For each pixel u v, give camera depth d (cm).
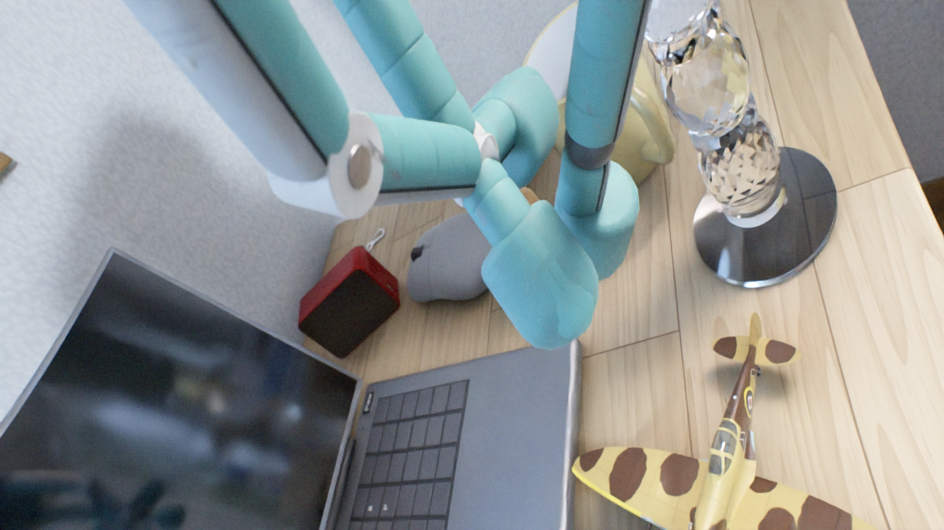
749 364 27.8
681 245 35.8
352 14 12.2
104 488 35.5
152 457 37.4
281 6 7.2
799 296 29.7
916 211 28.2
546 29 40.9
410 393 44.1
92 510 34.9
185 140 57.9
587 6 10.9
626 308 36.4
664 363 32.9
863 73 33.2
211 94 7.4
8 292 43.8
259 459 41.2
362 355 53.5
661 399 32.1
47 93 49.0
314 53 7.9
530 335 13.3
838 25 35.8
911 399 24.9
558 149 39.9
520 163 15.2
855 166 31.0
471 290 44.6
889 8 73.4
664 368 32.8
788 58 37.1
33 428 34.6
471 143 12.7
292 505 41.6
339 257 65.7
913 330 26.0
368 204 9.4
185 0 6.2
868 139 31.2
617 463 29.5
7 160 44.9
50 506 34.0
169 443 38.2
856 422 25.7
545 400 35.5
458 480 37.1
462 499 36.2
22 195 45.9
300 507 41.9
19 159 46.3
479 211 13.2
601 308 37.7
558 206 15.5
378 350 52.2
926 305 26.2
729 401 27.0
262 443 41.7
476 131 13.3
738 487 25.7
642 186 40.2
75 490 34.7
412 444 41.3
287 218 66.1
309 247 67.7
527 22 80.4
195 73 7.1
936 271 26.6
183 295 41.5
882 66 78.7
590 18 10.9
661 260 36.3
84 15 53.0
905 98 81.6
